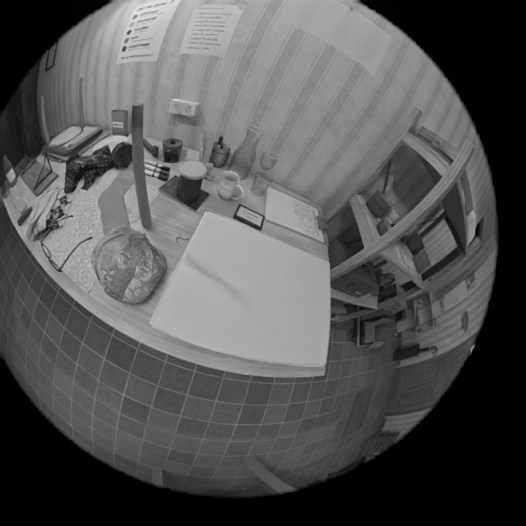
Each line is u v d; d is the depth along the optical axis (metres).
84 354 0.561
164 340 0.307
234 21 0.225
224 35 0.290
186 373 0.779
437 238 0.603
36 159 0.378
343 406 0.733
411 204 0.581
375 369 1.028
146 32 0.228
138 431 0.348
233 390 0.782
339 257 0.711
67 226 0.340
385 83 0.237
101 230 0.385
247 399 0.754
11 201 0.206
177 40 0.304
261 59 0.368
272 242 0.528
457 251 0.630
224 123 0.631
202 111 0.598
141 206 0.363
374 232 0.487
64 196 0.364
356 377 0.958
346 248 0.773
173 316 0.322
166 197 0.533
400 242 0.600
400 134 0.341
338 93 0.387
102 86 0.449
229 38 0.302
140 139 0.230
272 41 0.289
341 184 0.701
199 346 0.325
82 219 0.374
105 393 0.458
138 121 0.199
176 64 0.411
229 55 0.371
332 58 0.272
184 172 0.433
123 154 0.497
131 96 0.536
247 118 0.592
